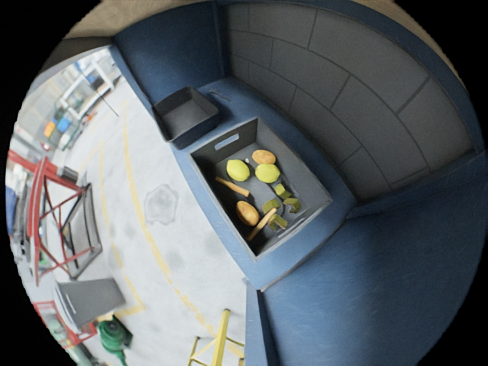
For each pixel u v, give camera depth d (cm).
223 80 78.7
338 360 6.2
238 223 50.1
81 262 55.1
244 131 48.1
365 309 12.9
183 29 32.1
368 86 22.6
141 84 50.0
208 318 55.0
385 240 24.5
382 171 35.9
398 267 14.0
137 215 71.4
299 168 42.6
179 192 75.7
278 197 52.1
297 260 47.4
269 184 54.2
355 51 16.5
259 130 50.2
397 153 26.4
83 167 84.6
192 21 29.2
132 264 62.0
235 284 62.0
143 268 62.0
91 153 89.4
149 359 32.8
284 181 54.6
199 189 55.3
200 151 43.4
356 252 32.2
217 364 19.8
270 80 58.4
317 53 27.6
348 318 14.0
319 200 42.1
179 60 51.7
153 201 74.1
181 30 32.2
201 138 62.6
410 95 11.5
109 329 26.0
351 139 42.8
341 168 57.1
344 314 15.7
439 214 9.3
